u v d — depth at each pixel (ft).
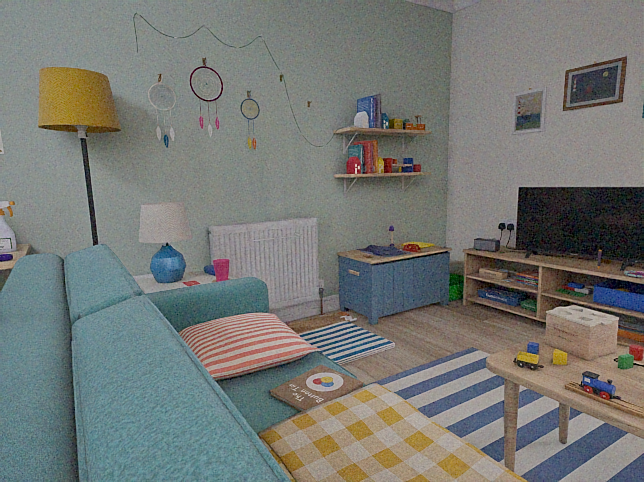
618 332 7.945
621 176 8.491
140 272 7.878
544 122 9.639
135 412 1.264
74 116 6.040
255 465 0.982
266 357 4.150
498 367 4.309
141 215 6.257
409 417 3.139
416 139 11.322
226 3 8.165
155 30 7.546
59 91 5.998
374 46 10.195
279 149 9.135
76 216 7.217
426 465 2.676
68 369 1.798
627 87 8.271
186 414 1.202
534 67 9.738
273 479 0.942
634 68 8.152
